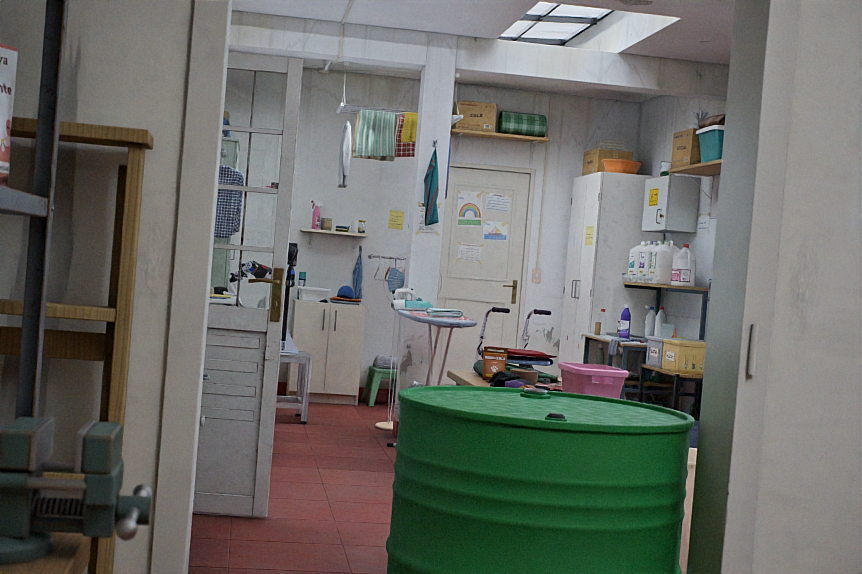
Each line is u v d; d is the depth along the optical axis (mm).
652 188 9375
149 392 2079
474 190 10438
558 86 10095
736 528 2229
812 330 2250
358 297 10268
